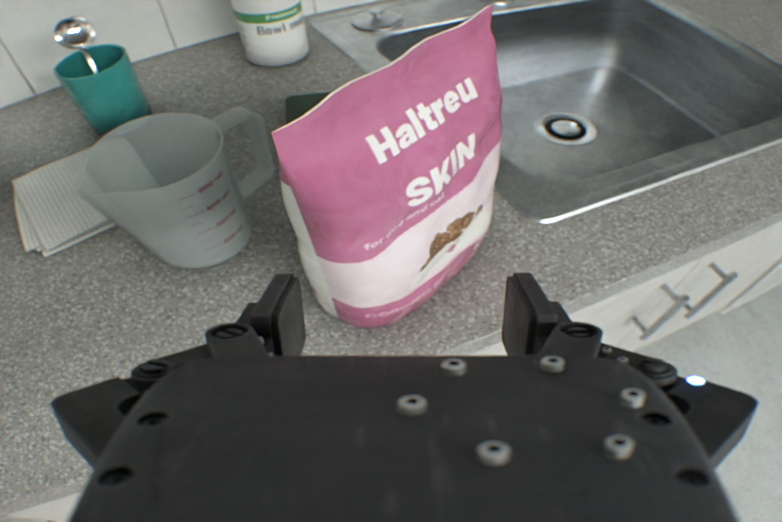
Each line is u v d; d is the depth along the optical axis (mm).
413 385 108
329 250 355
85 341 482
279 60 685
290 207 326
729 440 110
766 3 817
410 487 77
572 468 81
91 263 530
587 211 544
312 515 71
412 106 312
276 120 634
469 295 496
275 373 116
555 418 95
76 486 420
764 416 1278
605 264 509
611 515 70
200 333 484
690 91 839
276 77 683
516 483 77
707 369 1363
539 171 797
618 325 883
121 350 476
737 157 585
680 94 862
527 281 179
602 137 836
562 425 93
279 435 91
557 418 95
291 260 523
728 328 1426
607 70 939
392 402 101
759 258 941
